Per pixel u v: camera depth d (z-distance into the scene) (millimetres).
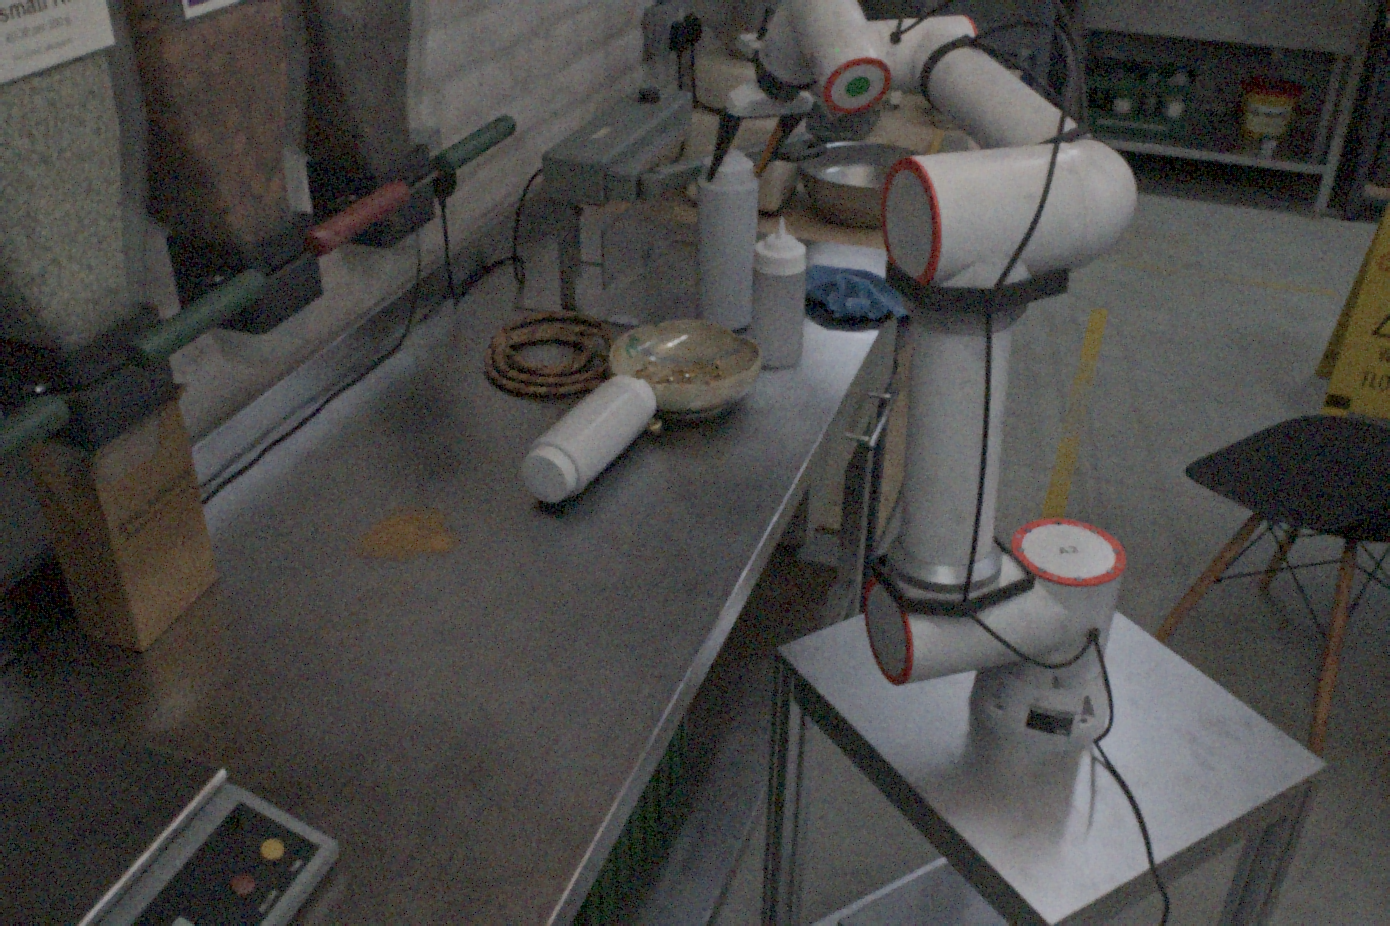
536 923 969
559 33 2152
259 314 1037
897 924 1726
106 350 882
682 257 2048
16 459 1232
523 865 1016
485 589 1318
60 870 915
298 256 970
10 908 886
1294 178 5002
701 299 1810
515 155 2086
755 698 2083
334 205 1194
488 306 1891
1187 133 4820
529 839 1038
